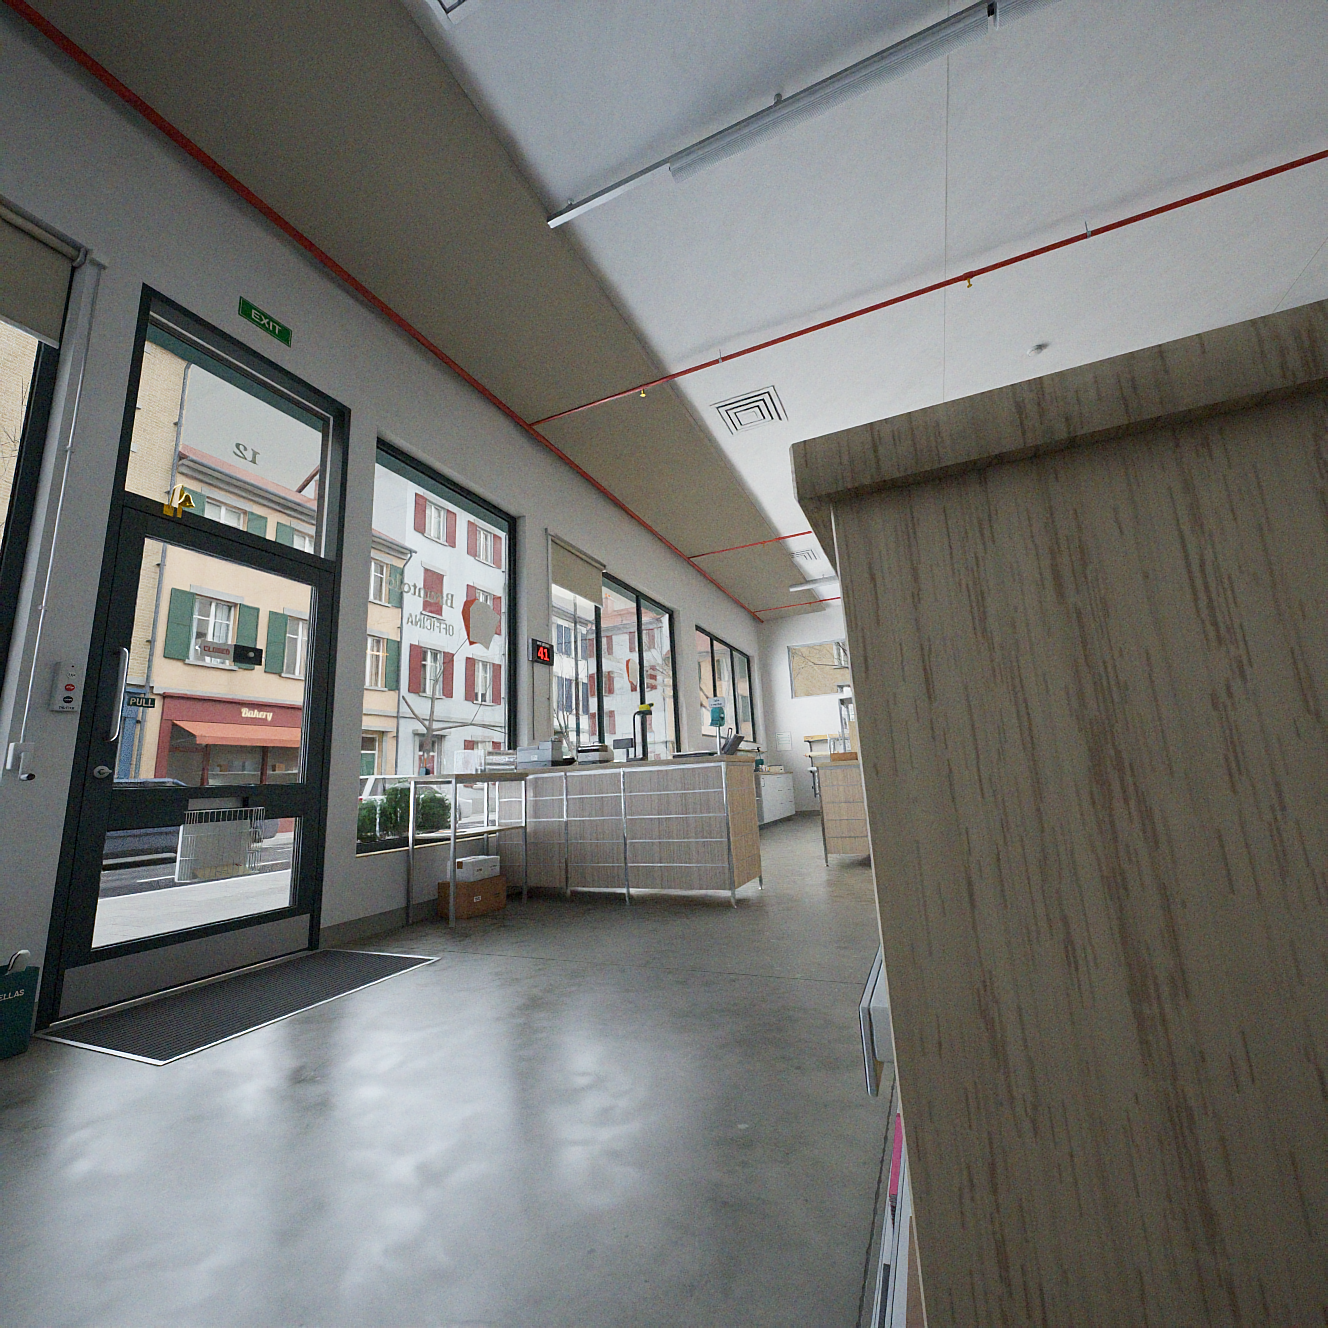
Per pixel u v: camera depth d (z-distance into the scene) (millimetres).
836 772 5358
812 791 11985
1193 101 3203
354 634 3737
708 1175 1230
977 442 257
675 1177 1229
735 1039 1865
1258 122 3328
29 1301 1002
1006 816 241
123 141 2908
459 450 4863
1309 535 217
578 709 12856
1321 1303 186
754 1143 1329
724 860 3834
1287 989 200
